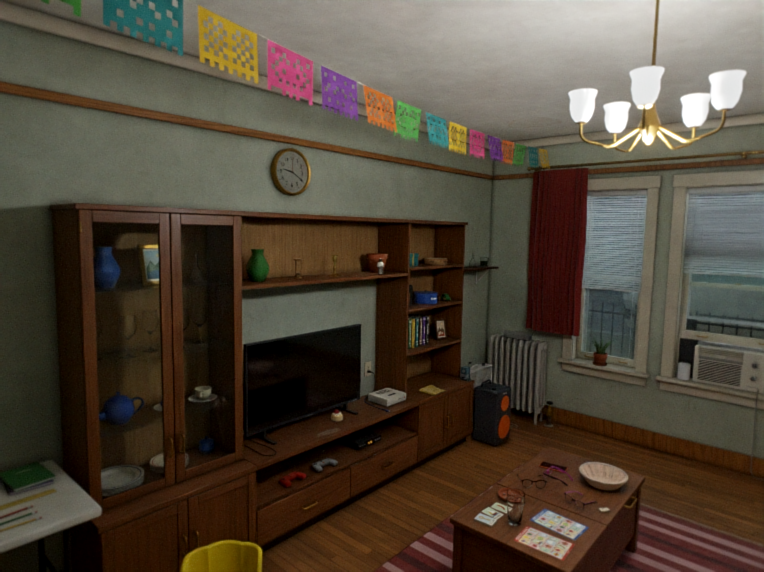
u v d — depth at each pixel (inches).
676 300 164.82
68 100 91.11
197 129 110.57
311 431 126.14
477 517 96.30
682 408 166.25
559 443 175.59
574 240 180.01
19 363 89.30
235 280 105.39
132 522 88.36
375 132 152.78
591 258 184.72
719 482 149.69
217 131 114.14
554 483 110.90
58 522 73.40
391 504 134.23
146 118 102.30
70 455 92.49
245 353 114.60
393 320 154.38
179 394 98.07
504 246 205.22
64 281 88.92
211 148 113.37
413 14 85.11
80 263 83.39
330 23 89.44
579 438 180.25
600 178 178.97
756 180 149.00
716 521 129.05
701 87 123.35
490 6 81.58
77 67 92.46
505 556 90.24
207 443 111.49
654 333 170.45
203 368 115.60
